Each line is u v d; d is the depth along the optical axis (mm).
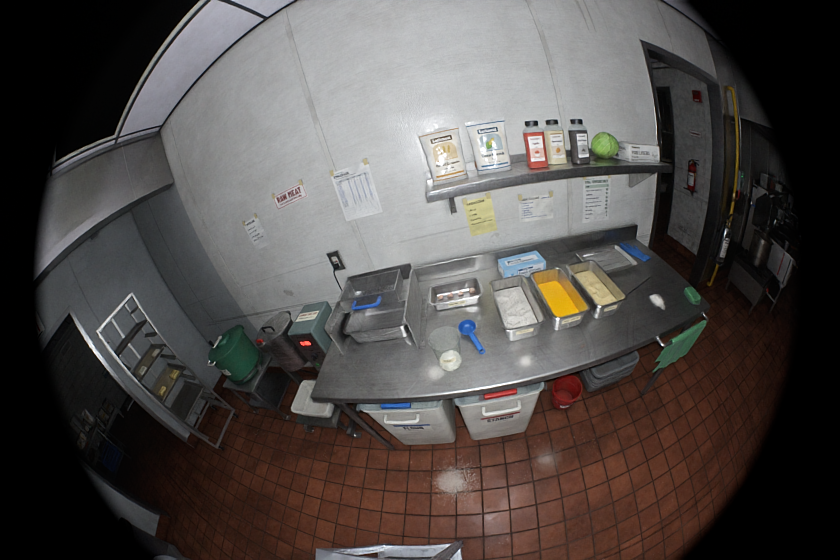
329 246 1329
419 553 635
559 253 1230
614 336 687
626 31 401
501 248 1277
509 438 1228
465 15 600
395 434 1175
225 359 1390
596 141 767
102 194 400
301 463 1332
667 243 2062
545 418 1249
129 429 1336
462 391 749
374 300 1004
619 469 721
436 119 928
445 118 923
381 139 993
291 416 1749
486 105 869
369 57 754
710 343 868
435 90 848
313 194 1154
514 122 899
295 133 963
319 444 1478
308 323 1169
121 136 410
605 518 513
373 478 1196
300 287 1515
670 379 950
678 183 1552
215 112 822
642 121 720
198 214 1208
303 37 653
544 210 1127
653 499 410
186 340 1820
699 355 889
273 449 1448
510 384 717
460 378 795
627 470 683
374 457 1337
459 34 669
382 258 1357
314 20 598
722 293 1050
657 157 639
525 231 1208
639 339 619
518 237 1231
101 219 426
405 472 1205
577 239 1169
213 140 925
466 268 1328
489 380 752
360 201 1170
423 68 787
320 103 881
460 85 825
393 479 1173
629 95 658
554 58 665
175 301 1764
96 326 621
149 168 775
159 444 1285
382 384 860
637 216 1053
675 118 1142
